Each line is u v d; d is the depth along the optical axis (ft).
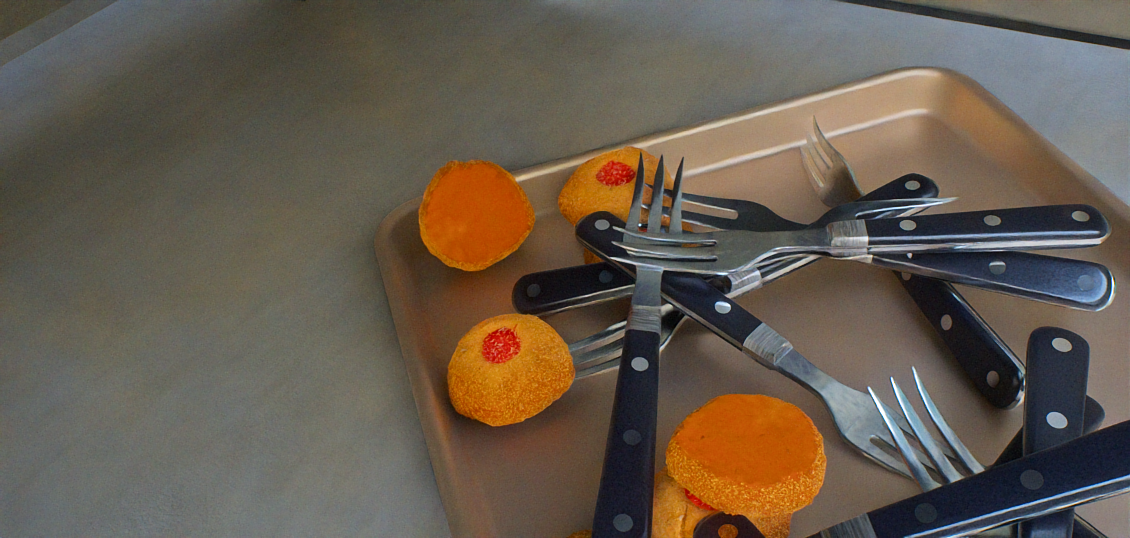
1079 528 1.170
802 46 2.153
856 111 1.894
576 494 1.357
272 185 1.961
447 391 1.510
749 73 2.094
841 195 1.711
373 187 1.924
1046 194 1.687
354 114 2.124
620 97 2.074
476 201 1.684
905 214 1.587
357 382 1.552
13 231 1.931
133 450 1.494
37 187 2.035
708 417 1.246
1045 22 2.100
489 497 1.367
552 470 1.390
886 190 1.608
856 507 1.301
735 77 2.088
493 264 1.721
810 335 1.530
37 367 1.645
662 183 1.592
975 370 1.411
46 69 2.404
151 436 1.511
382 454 1.443
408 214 1.730
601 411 1.459
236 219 1.891
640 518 1.194
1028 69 2.006
